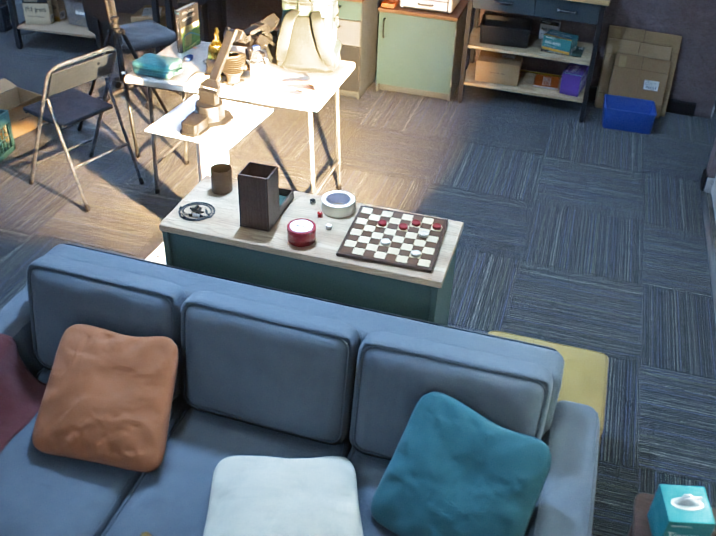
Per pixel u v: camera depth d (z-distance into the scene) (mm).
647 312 3688
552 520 1993
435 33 5340
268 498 2085
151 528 2117
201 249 2546
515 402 2119
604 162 4932
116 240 4032
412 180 4647
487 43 5384
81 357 2339
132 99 5476
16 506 2170
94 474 2279
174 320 2383
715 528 1977
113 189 4453
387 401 2225
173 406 2532
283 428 2376
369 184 4590
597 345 3482
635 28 5392
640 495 2063
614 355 3430
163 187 4488
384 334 2240
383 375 2199
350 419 2374
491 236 4182
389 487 2124
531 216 4363
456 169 4778
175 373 2323
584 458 2168
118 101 5443
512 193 4564
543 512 2019
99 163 4700
